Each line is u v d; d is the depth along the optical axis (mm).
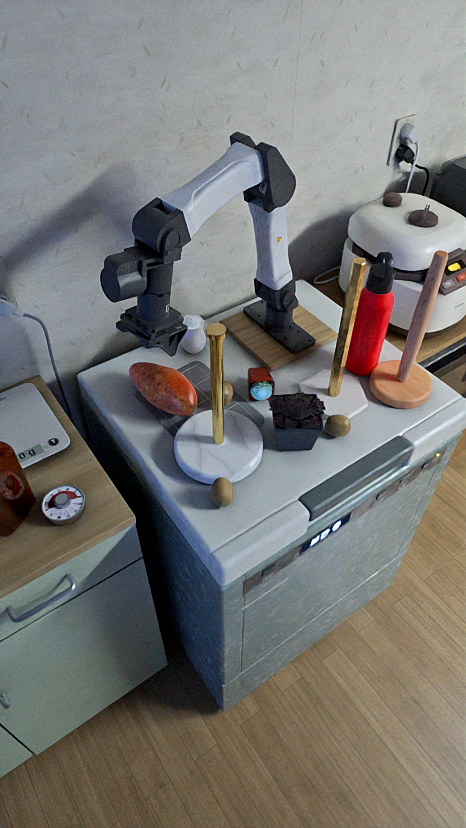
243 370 1246
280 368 1251
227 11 1026
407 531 1504
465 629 1744
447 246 1335
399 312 1399
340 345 1071
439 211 1403
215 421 1014
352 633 1733
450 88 1501
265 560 1027
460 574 1869
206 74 1077
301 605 1339
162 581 1449
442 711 1585
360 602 1700
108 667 1371
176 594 1359
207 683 1553
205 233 1315
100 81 972
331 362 1266
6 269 1074
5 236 1042
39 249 1097
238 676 1402
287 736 1539
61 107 961
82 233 1130
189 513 993
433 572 1873
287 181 992
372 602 1801
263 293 1220
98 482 1067
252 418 1145
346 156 1430
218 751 1514
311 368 1252
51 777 1470
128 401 1178
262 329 1321
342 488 1032
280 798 1443
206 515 990
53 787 1456
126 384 1213
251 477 1047
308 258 1589
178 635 1622
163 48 1000
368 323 1129
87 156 1039
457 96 1537
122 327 996
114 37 942
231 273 1446
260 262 1154
